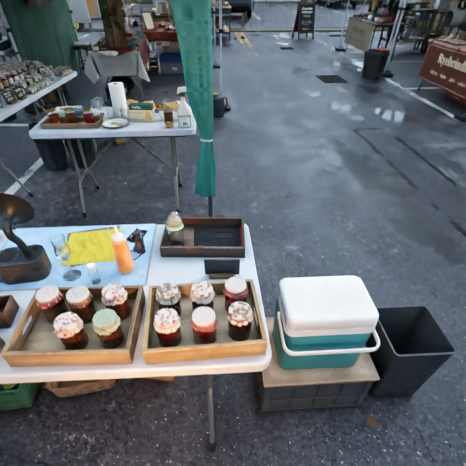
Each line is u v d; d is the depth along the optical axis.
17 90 2.958
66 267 1.288
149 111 2.493
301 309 1.299
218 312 1.115
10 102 2.862
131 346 0.969
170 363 0.978
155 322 0.949
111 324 0.945
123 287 1.054
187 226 1.486
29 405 1.620
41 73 3.466
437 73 5.479
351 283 1.407
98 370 0.961
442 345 1.489
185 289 1.144
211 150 2.334
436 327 1.527
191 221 1.468
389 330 1.707
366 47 7.819
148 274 1.263
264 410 1.613
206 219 1.460
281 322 1.392
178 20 1.812
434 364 1.472
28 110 5.024
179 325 0.969
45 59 5.618
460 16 6.346
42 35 5.568
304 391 1.523
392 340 1.763
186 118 2.397
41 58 5.502
